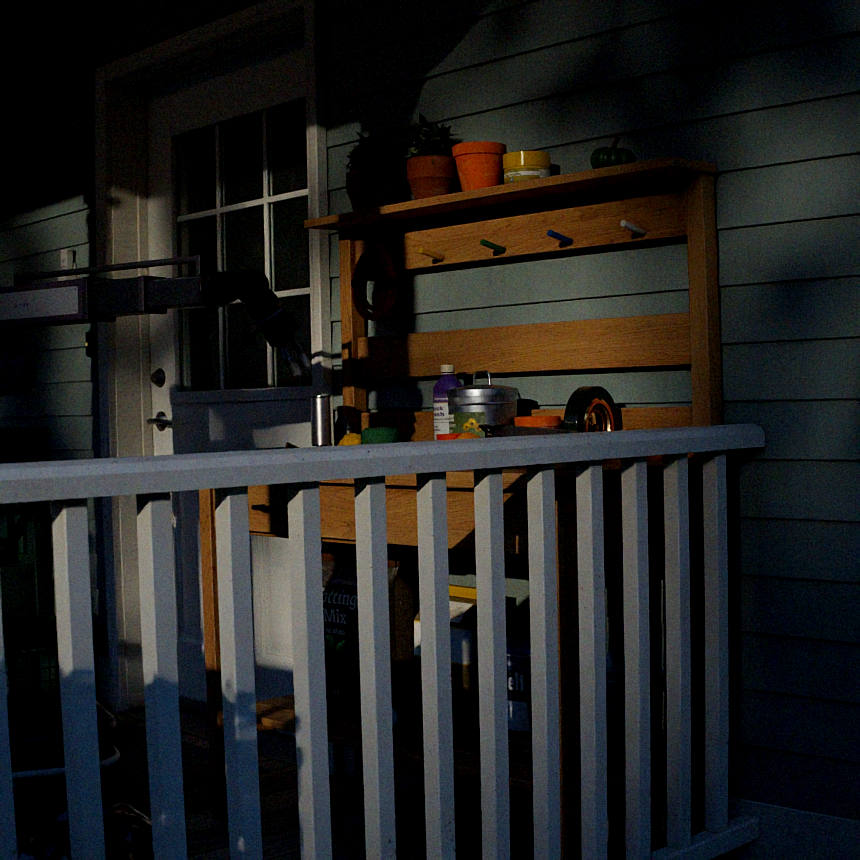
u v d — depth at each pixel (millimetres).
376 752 2040
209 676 3252
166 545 1797
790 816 2670
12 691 4325
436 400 3192
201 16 4077
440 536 2130
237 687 1870
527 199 3083
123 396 4484
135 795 3458
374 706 2039
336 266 3645
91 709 1717
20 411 4975
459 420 2992
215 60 4177
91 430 4606
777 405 2691
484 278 3259
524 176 2982
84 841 1704
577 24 3019
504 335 3160
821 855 2617
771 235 2685
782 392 2672
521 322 3179
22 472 1643
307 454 1940
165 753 1790
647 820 2478
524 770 2660
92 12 4563
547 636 2294
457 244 3261
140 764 3779
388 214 3277
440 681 2127
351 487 2861
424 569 2133
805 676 2650
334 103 3646
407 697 2873
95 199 4546
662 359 2837
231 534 1867
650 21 2880
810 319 2622
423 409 3431
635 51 2908
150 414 4540
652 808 2925
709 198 2746
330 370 3663
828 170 2584
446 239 3287
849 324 2559
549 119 3094
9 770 1637
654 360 2852
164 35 4225
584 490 2380
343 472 1976
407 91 3436
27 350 4920
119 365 4475
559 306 3097
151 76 4384
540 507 2288
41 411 4855
